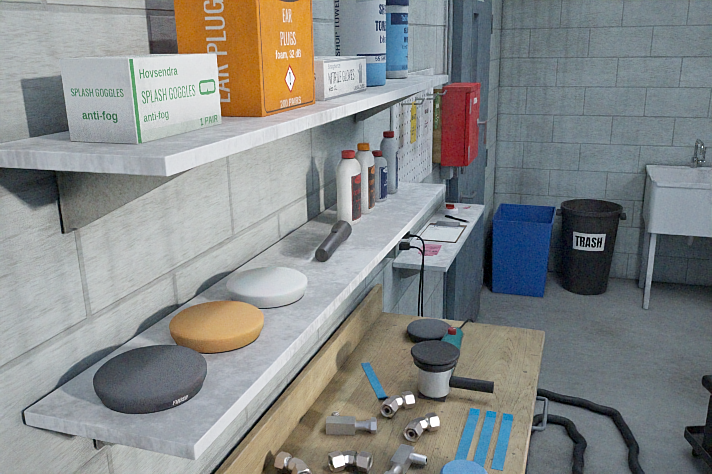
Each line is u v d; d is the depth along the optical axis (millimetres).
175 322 975
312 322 1041
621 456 2923
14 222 777
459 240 2664
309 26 1073
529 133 4967
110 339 958
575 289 4757
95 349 929
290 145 1497
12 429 799
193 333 937
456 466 1391
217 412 793
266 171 1392
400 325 2129
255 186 1350
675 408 3288
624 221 4923
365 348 1976
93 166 667
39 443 842
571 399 3324
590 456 2927
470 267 3908
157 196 1038
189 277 1143
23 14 766
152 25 992
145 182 792
